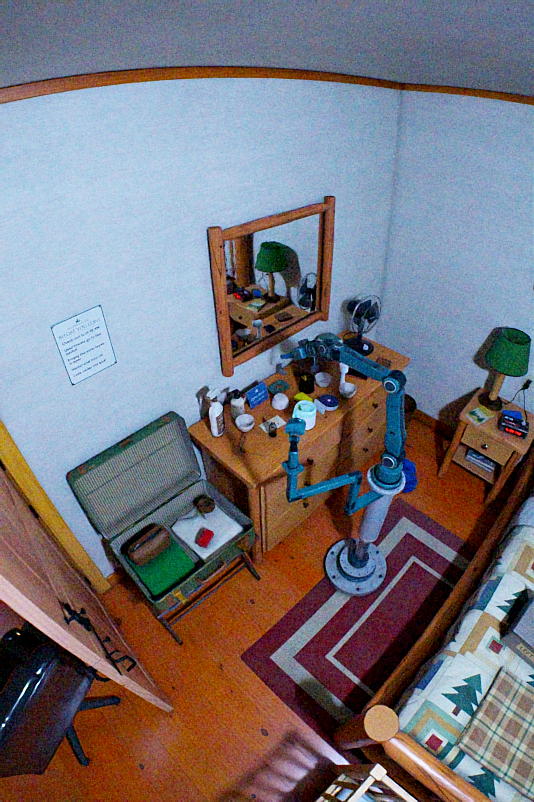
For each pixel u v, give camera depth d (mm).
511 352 2108
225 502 2061
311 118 1679
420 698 1207
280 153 1670
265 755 1540
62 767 1464
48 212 1148
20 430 1439
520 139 1670
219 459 1944
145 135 1231
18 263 1160
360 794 840
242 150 1530
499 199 1941
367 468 2912
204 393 2097
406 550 2363
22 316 1254
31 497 1586
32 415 1451
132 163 1256
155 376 1811
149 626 2092
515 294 2148
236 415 2108
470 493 2647
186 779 1456
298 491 1445
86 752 1535
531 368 2275
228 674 1872
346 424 2239
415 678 1453
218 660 1934
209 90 1288
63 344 1414
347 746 1369
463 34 541
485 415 2356
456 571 2206
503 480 2342
